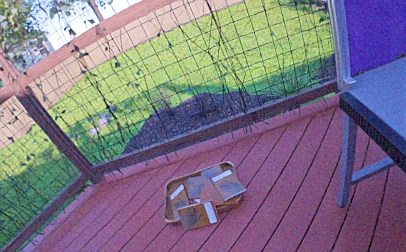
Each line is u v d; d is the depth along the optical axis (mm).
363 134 1178
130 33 10712
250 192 1222
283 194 1122
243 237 1015
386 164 763
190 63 4970
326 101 1562
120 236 1293
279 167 1278
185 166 1623
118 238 1284
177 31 9698
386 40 516
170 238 1164
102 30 1183
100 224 1442
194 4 10095
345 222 848
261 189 1208
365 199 881
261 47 4068
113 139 3260
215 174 1359
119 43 10960
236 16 7391
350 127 623
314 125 1426
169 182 1478
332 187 1020
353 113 499
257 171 1330
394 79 490
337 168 1092
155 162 1804
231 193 1160
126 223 1370
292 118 1575
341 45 492
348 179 778
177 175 1577
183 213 1174
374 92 489
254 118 1584
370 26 502
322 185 1056
